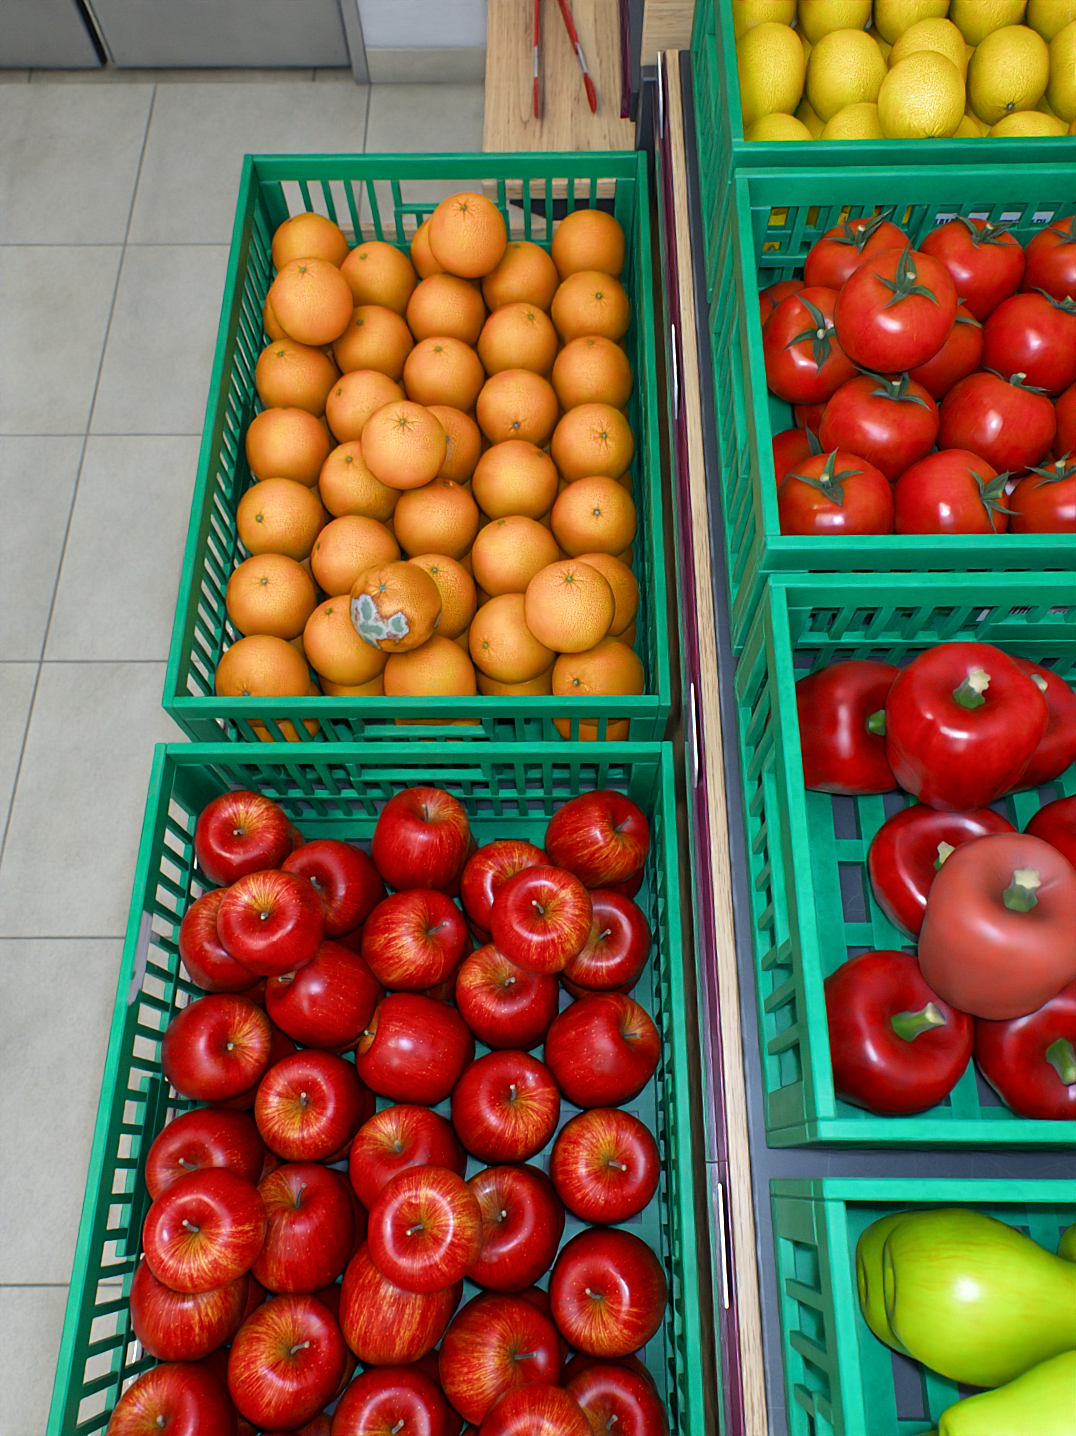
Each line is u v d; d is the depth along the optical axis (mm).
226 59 2287
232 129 2248
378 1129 781
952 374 710
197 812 914
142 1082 811
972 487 651
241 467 1047
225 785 925
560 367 1044
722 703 751
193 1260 682
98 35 2267
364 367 1059
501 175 1100
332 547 954
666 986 854
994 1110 635
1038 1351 482
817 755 648
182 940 829
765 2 869
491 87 1278
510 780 1011
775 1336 602
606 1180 757
